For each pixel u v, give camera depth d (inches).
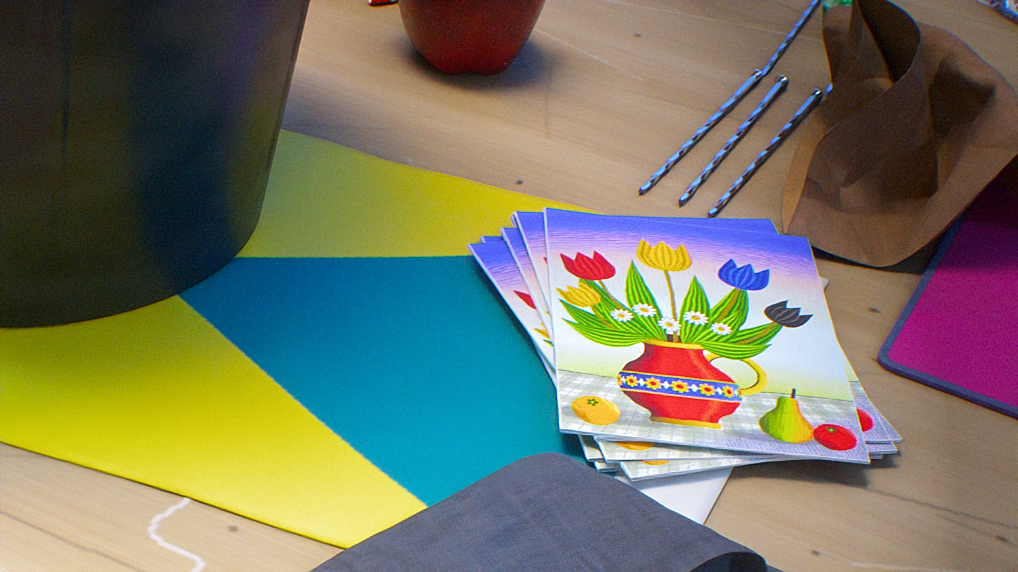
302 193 32.96
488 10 35.35
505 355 29.46
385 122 35.25
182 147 27.97
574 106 36.26
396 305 30.36
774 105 36.95
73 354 28.86
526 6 35.57
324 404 28.21
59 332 29.29
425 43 36.45
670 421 27.66
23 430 27.30
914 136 33.22
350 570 24.55
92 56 26.01
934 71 33.99
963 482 27.69
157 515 26.09
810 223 32.24
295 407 28.11
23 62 25.80
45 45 25.64
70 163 27.20
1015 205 34.31
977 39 40.45
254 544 25.73
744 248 31.63
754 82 37.41
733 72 37.99
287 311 30.06
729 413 27.92
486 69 36.72
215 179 29.01
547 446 27.71
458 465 27.25
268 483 26.66
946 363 29.95
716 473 27.40
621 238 31.59
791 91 37.51
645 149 35.09
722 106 36.35
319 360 29.05
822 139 32.74
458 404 28.39
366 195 33.01
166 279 29.70
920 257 32.73
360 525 26.04
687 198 33.74
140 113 27.05
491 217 32.65
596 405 27.82
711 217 33.27
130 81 26.56
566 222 31.83
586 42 38.58
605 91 36.87
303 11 28.83
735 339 29.46
